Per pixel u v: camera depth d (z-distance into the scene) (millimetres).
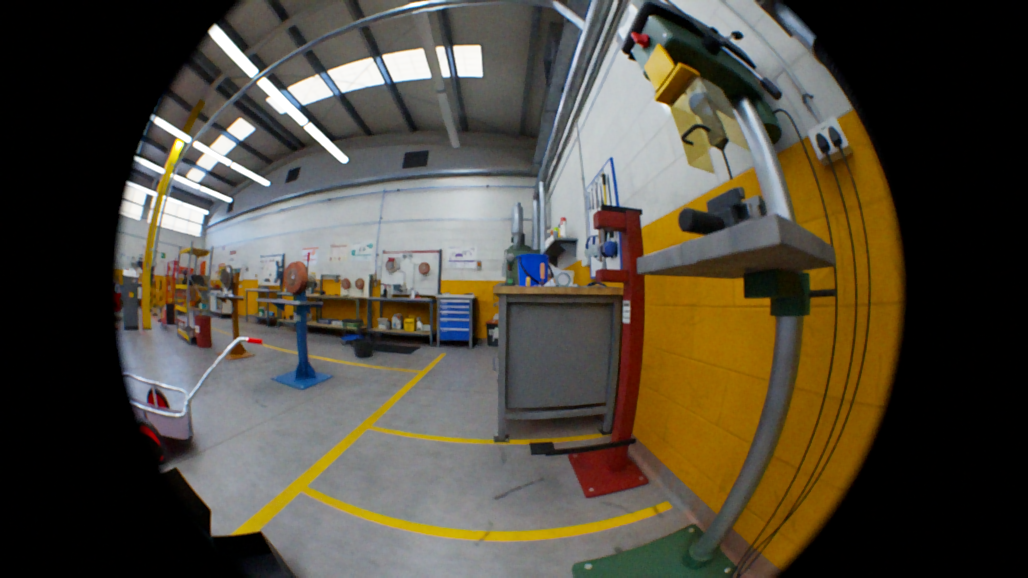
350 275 4513
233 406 792
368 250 4679
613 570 304
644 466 870
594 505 676
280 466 573
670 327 894
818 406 171
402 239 4727
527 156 4815
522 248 4284
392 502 644
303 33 1280
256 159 4149
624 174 1267
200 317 1390
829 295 158
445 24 1998
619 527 522
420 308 4665
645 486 723
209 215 4444
